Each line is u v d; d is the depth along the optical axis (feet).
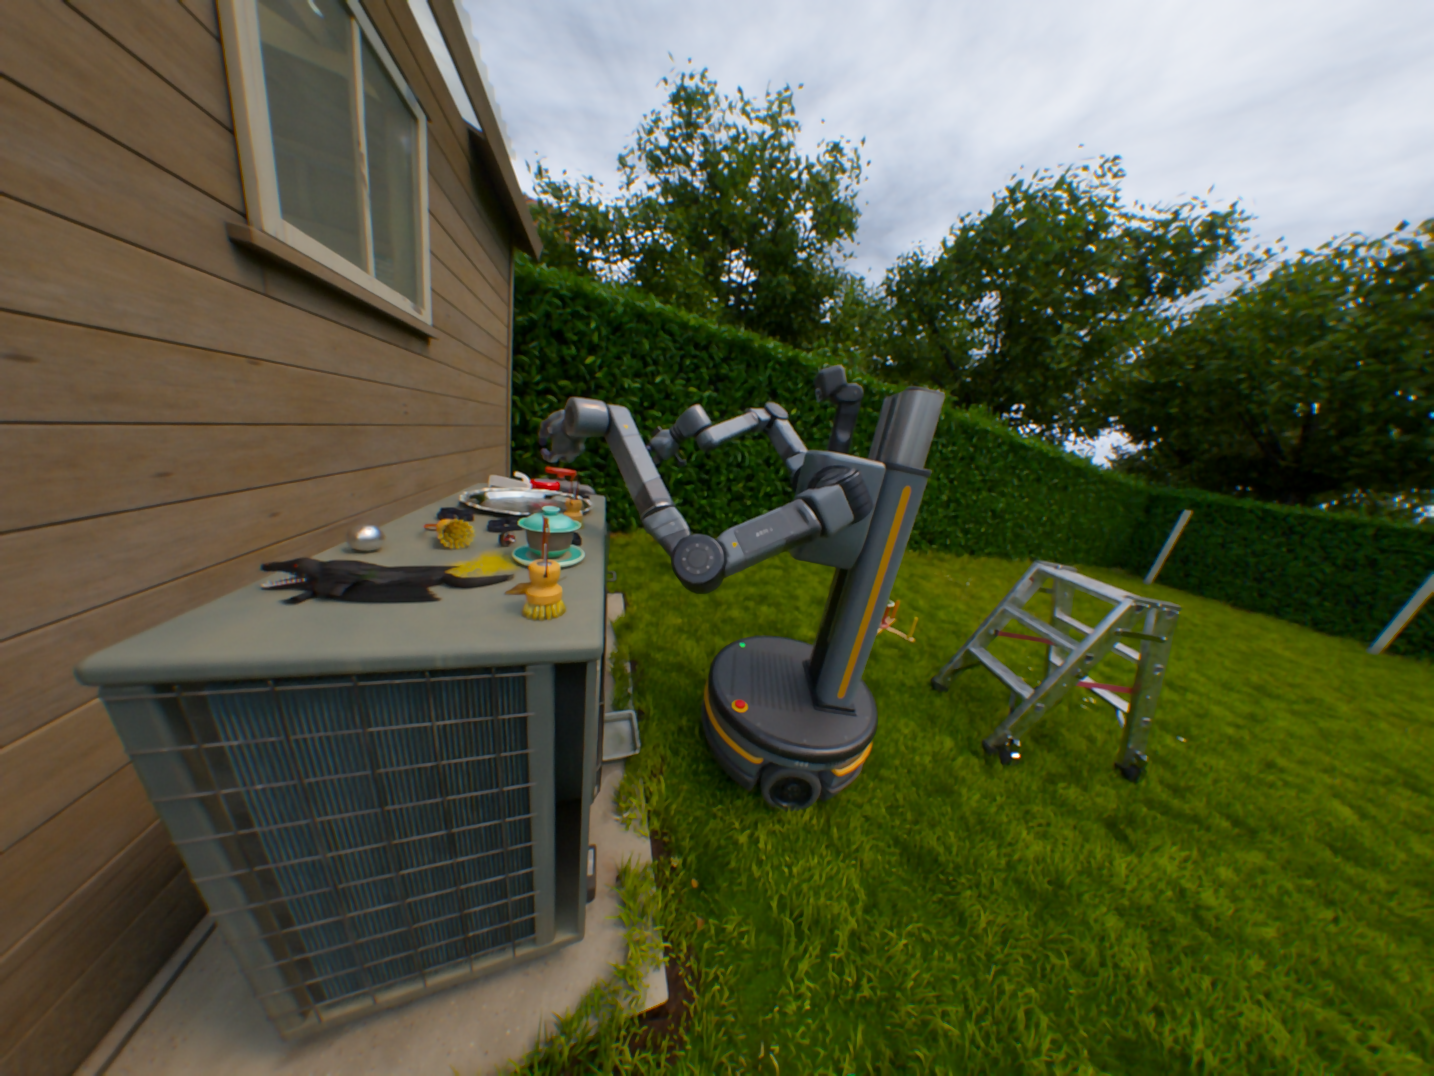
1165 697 6.638
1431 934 2.870
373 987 1.430
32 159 1.054
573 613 1.450
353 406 2.691
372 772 1.127
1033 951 2.380
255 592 1.146
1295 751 5.446
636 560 8.586
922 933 2.391
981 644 5.198
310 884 1.201
